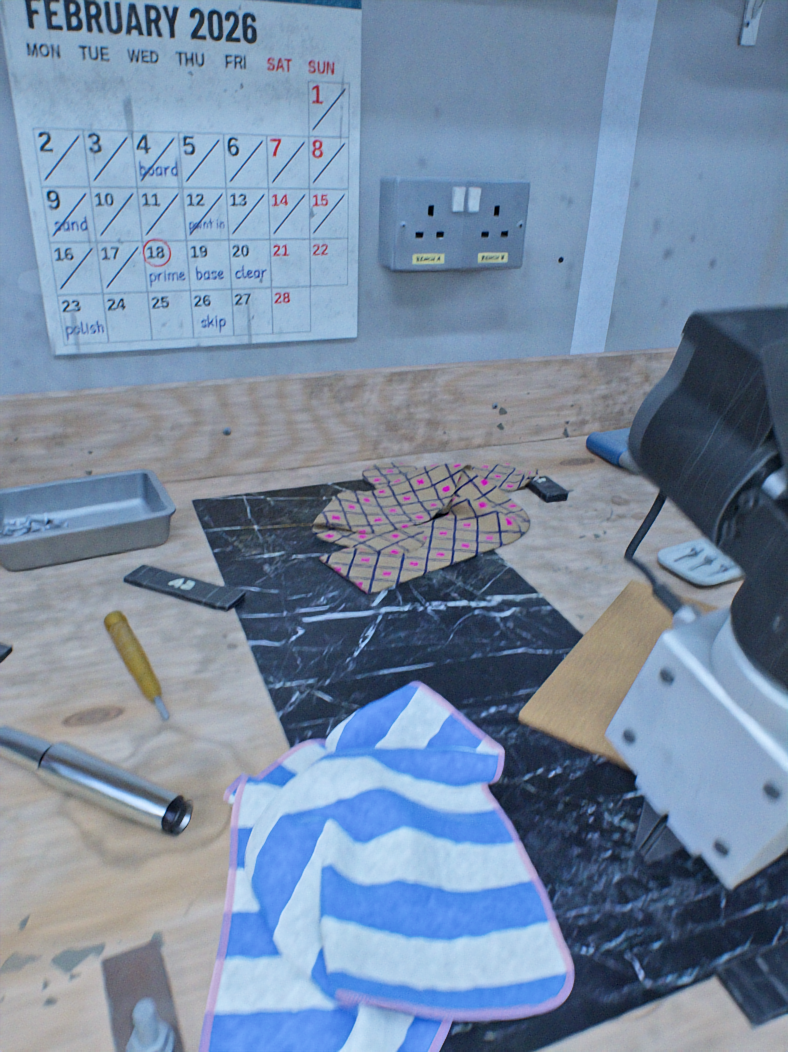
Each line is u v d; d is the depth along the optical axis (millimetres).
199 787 444
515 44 776
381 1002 313
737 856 281
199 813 427
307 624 591
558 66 801
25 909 371
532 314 912
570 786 452
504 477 854
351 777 406
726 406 255
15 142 661
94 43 649
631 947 362
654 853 345
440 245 787
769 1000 337
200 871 394
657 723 301
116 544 671
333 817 397
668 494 282
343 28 711
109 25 647
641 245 926
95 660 545
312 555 686
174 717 496
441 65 759
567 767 465
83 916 369
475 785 442
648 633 591
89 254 714
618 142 859
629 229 911
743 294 1012
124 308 745
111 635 560
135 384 783
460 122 789
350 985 315
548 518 773
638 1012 337
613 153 863
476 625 597
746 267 996
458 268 805
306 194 761
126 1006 324
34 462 760
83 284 723
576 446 956
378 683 530
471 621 602
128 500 758
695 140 893
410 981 333
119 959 342
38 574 645
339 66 723
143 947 347
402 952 346
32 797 433
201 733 483
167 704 507
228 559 675
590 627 603
